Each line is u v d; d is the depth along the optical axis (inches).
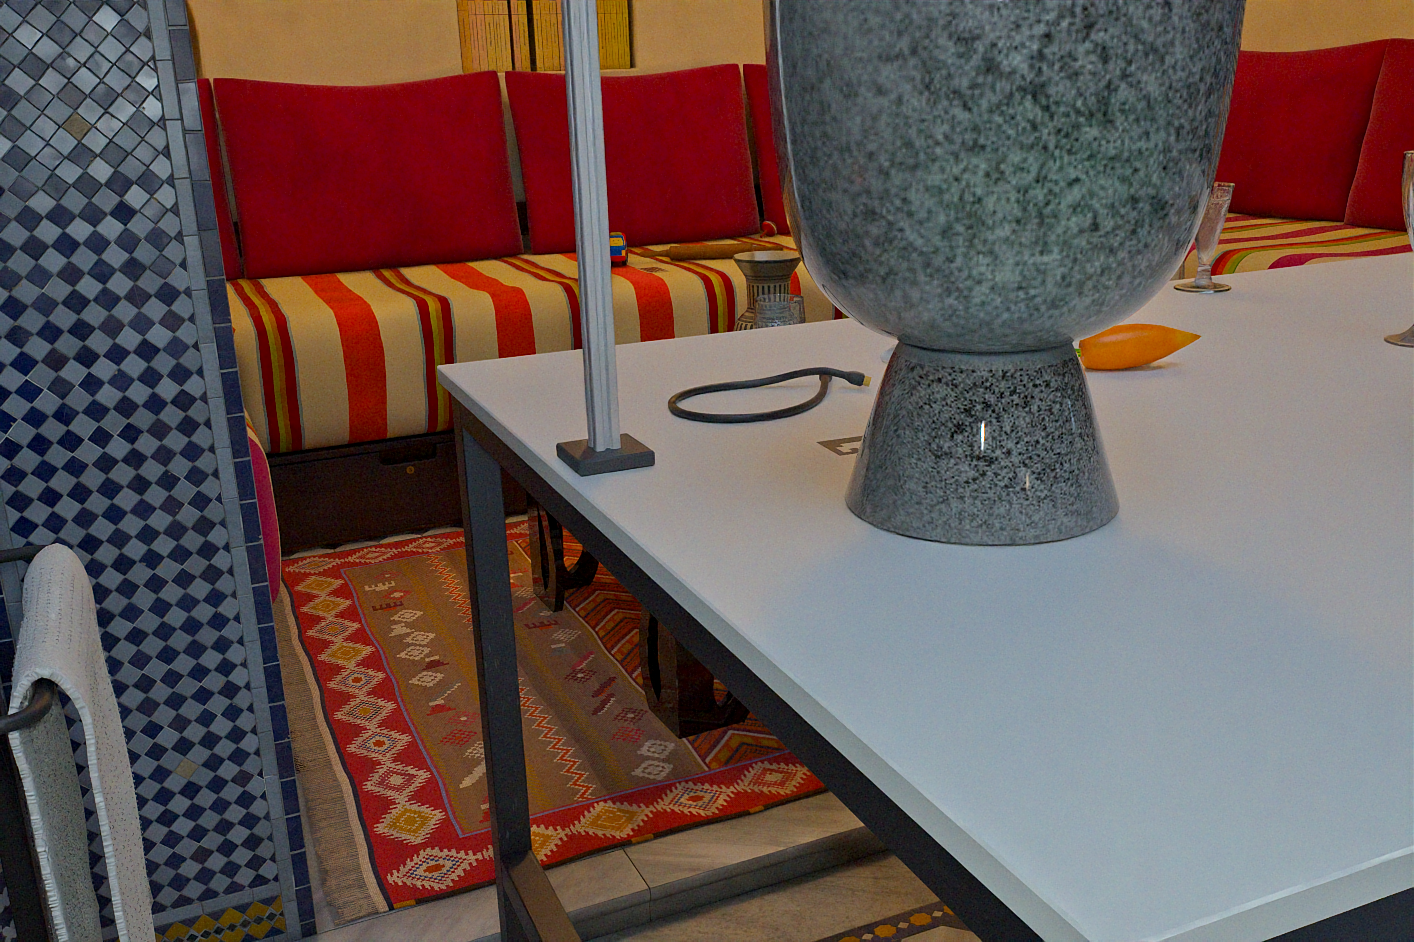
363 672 91.61
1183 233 28.98
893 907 67.57
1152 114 26.73
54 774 34.33
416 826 72.44
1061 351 31.65
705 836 70.84
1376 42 143.68
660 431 42.04
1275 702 23.16
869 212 28.32
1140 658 25.01
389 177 133.38
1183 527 31.90
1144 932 17.19
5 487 52.92
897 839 22.58
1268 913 17.88
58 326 52.19
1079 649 25.47
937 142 26.86
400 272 133.29
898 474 32.00
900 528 31.86
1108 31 25.76
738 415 42.62
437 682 89.69
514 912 59.05
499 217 140.02
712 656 29.65
